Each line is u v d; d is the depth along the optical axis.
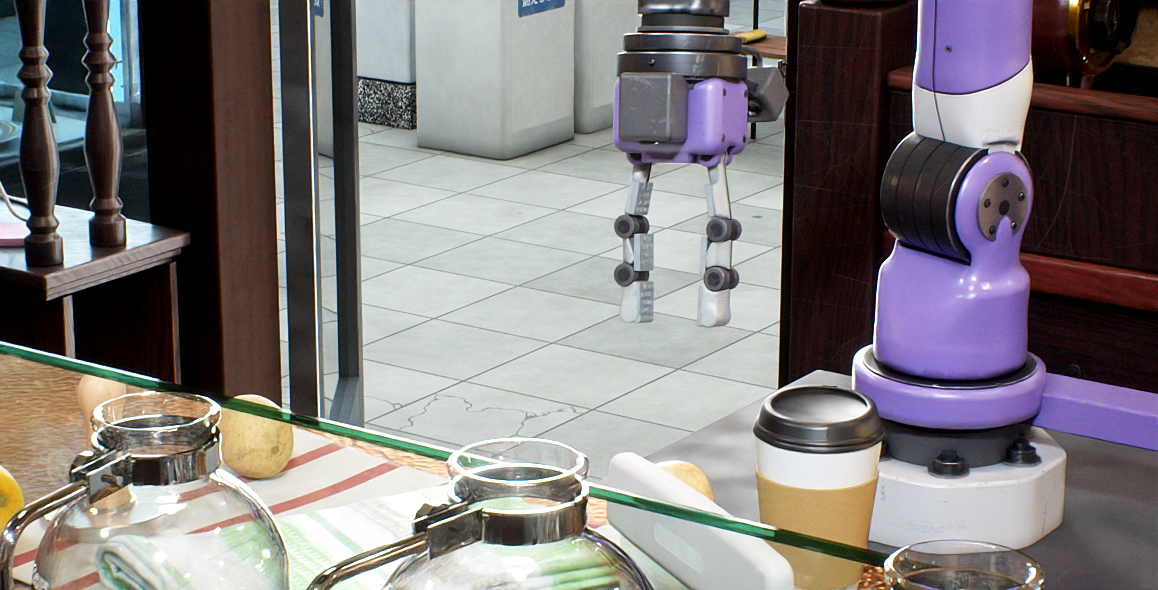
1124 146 2.190
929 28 1.553
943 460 1.583
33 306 3.215
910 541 1.585
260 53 3.344
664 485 1.154
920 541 1.581
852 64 2.297
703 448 1.764
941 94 1.557
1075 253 2.238
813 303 2.377
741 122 1.381
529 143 6.837
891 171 1.586
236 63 3.308
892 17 2.289
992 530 1.581
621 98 1.357
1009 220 1.569
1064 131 2.218
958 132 1.561
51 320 3.203
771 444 1.289
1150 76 2.545
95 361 3.454
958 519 1.575
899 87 2.289
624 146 1.382
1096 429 1.587
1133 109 2.169
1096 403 1.584
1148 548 1.593
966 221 1.552
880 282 1.616
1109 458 1.749
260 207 3.392
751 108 1.458
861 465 1.289
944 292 1.574
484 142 6.783
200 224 3.342
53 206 3.164
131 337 3.405
